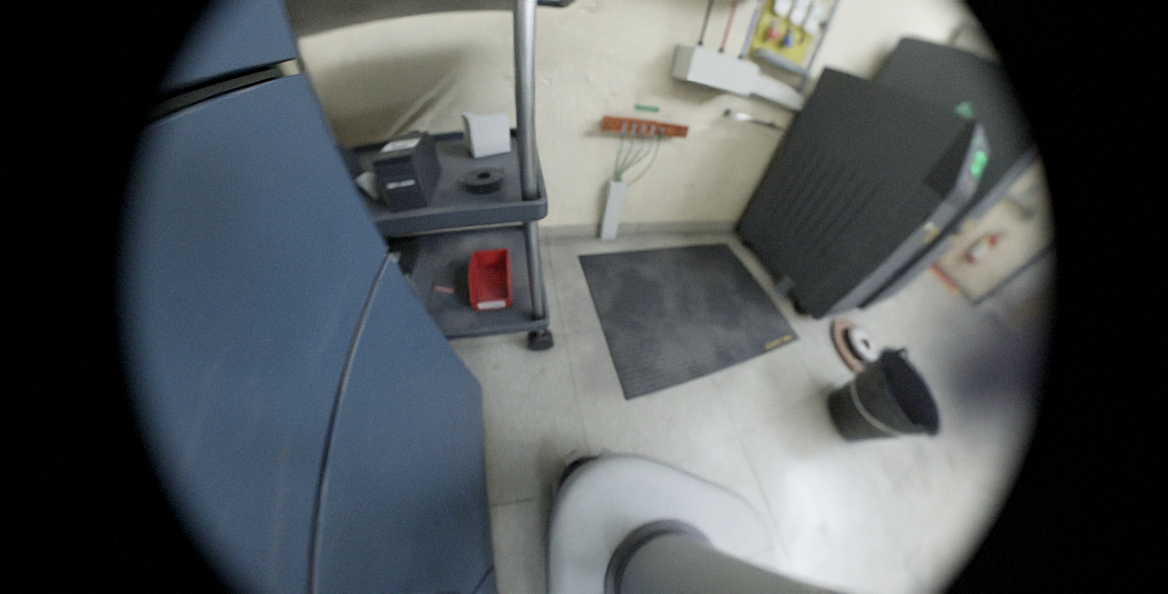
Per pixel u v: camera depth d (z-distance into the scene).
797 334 0.881
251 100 0.070
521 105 0.264
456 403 0.389
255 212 0.085
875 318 1.003
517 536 0.430
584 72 0.636
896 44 0.517
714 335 0.848
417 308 0.301
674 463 0.568
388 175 0.308
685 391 0.707
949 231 0.533
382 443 0.175
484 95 0.625
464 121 0.485
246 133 0.072
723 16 0.538
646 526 0.292
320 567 0.073
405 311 0.267
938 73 0.423
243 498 0.053
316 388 0.119
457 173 0.457
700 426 0.637
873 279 0.680
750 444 0.602
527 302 0.679
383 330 0.215
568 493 0.327
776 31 0.543
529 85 0.249
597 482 0.338
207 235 0.059
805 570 0.363
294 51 0.089
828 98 0.641
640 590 0.185
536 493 0.499
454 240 0.819
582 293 0.925
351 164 0.366
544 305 0.651
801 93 0.754
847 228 0.692
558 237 1.115
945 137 0.342
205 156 0.053
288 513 0.071
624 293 0.937
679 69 0.627
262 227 0.090
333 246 0.152
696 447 0.597
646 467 0.359
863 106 0.536
